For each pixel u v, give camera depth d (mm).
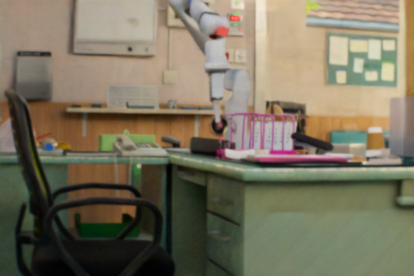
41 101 4443
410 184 2114
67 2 4474
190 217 2972
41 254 2262
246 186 2000
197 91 4714
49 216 2085
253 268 2009
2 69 4371
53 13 4451
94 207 4536
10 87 4387
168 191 3020
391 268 2128
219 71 2532
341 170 2029
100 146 3088
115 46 4504
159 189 2965
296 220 2041
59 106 4467
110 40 4479
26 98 4416
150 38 4566
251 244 2006
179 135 4678
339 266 2081
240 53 4779
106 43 4488
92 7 4461
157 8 4618
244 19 4792
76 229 3258
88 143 4520
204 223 2988
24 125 2130
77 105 4324
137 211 2688
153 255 2308
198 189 2979
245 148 2984
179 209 2959
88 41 4441
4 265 2746
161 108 4643
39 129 4434
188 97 4699
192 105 4694
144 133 4616
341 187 2077
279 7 7661
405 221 2138
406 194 2111
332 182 2069
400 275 2138
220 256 2259
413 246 2148
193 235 2976
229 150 2301
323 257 2066
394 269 2131
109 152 2903
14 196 2755
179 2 2769
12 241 2755
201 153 2820
